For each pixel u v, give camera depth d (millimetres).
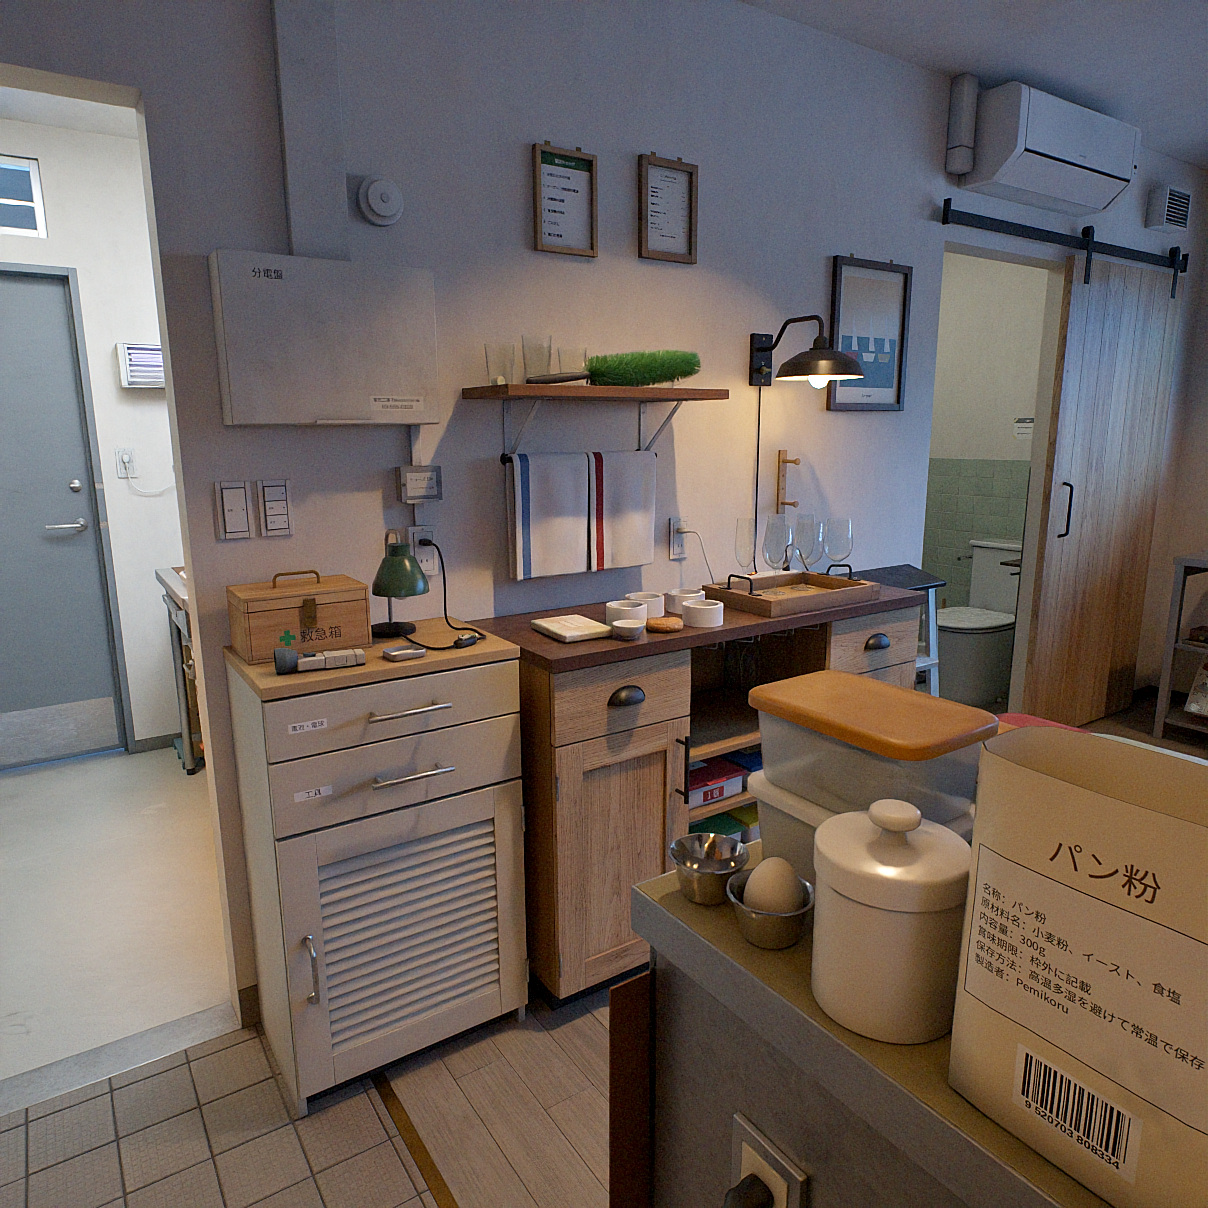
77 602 3539
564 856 1886
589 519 2253
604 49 2083
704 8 2222
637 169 2190
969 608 4369
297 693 1555
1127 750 447
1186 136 3372
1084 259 3302
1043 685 3667
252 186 1706
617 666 1880
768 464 2619
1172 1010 374
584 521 2200
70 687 3576
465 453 2056
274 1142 1664
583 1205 1524
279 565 1858
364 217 1827
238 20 1646
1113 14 2367
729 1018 644
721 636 2024
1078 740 465
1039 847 415
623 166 2166
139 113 1637
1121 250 3464
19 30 1468
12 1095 1786
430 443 2003
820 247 2589
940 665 4237
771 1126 617
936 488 4805
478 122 1940
